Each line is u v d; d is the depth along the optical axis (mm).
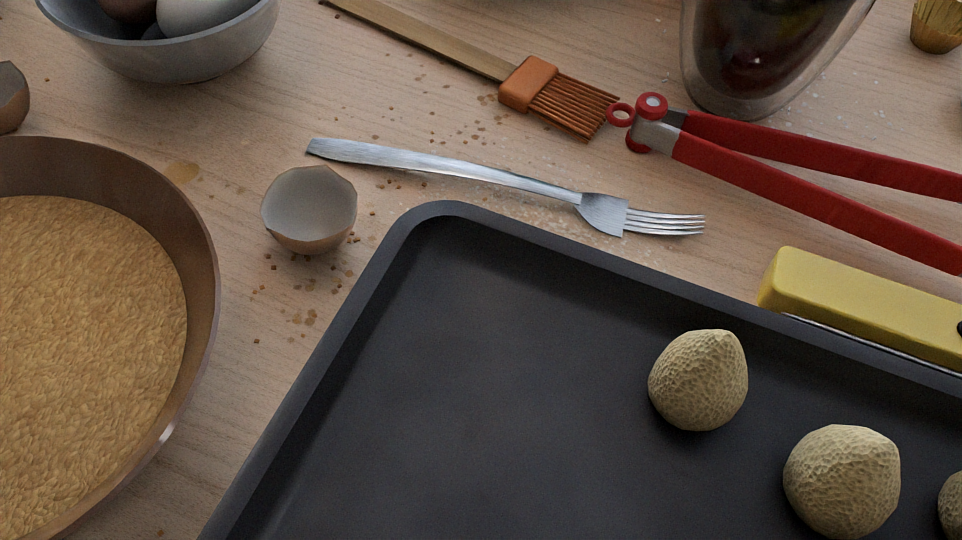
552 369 315
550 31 443
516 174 364
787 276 327
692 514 283
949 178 359
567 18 450
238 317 324
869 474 246
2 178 320
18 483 256
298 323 324
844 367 306
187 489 281
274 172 371
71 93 396
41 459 260
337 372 297
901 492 291
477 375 312
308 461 285
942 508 274
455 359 315
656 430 301
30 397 271
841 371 308
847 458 251
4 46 415
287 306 328
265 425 297
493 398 306
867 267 354
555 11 454
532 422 301
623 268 323
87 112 389
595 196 367
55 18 345
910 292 325
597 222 359
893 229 342
